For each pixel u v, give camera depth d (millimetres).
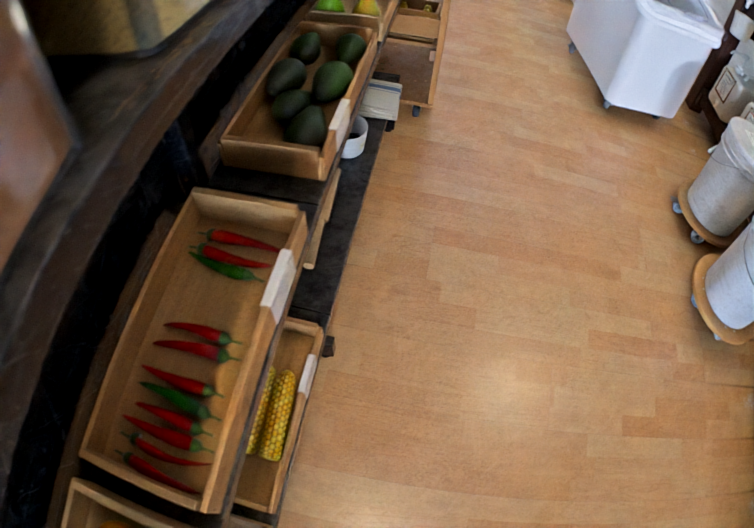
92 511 381
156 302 529
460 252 1359
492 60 1962
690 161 1715
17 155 128
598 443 1052
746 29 1269
